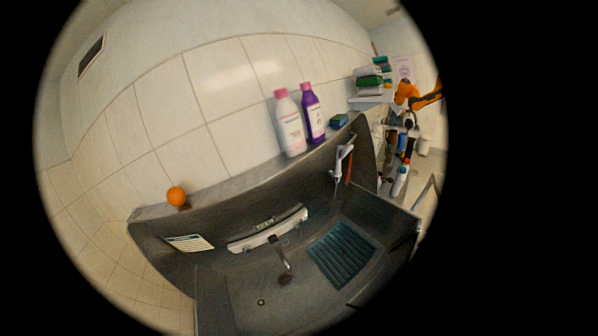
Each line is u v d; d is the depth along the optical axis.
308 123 0.333
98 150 0.226
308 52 0.355
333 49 0.386
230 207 0.365
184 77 0.288
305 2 0.299
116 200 0.272
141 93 0.261
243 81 0.326
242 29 0.292
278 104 0.300
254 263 0.513
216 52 0.293
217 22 0.268
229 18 0.272
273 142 0.379
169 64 0.267
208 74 0.301
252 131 0.357
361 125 0.384
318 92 0.392
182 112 0.304
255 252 0.468
